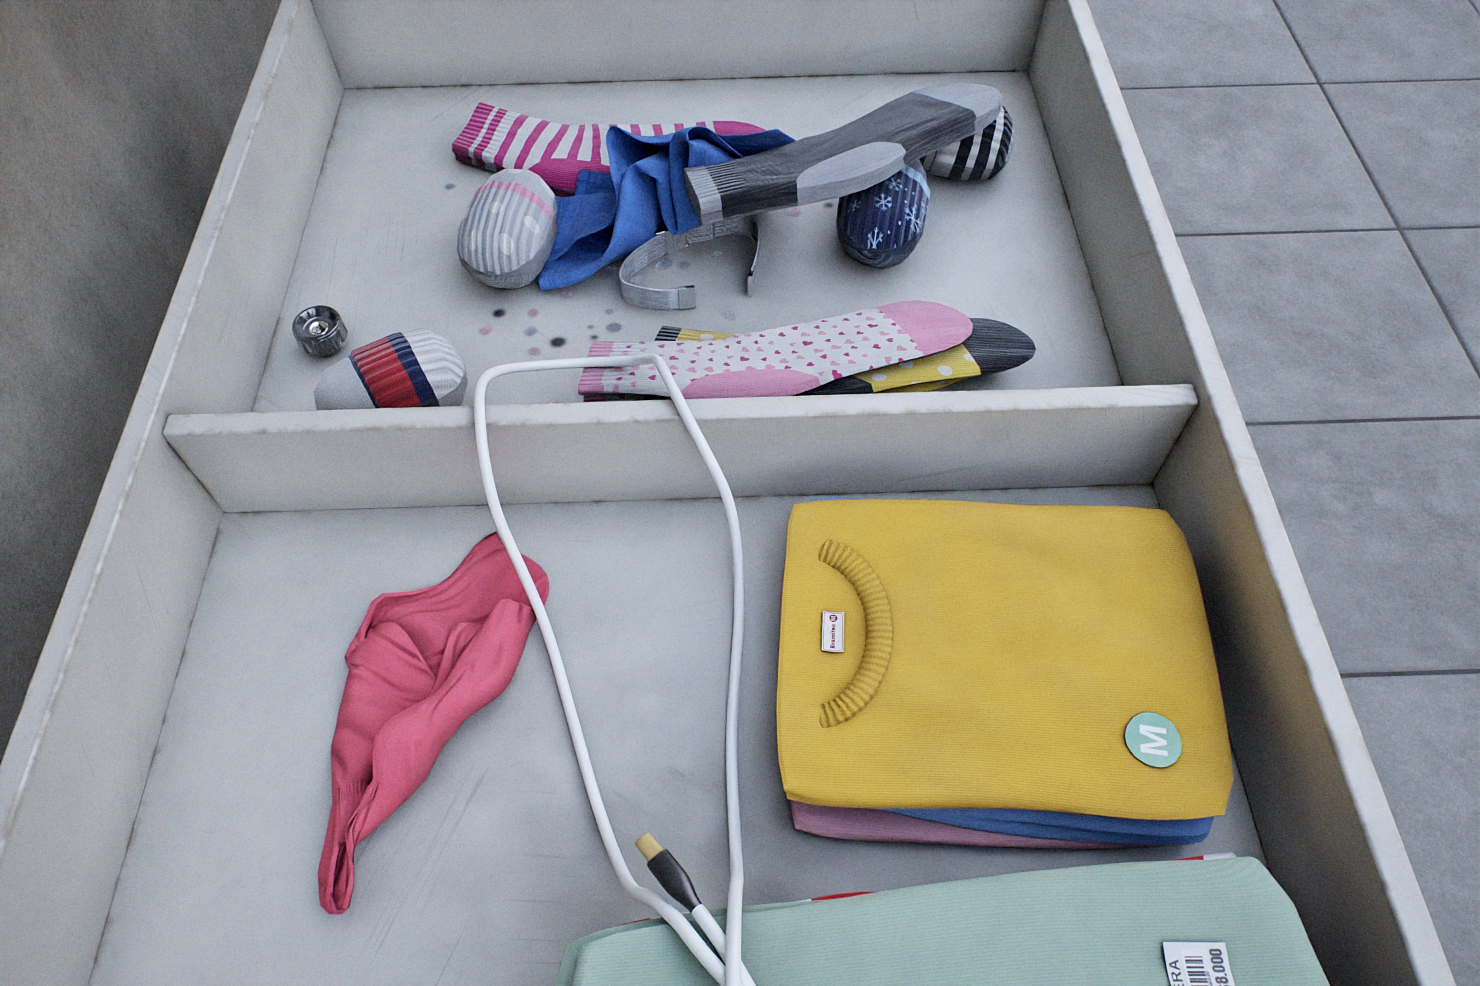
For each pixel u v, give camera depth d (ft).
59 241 2.273
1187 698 1.614
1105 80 2.255
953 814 1.605
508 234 2.186
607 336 2.252
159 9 2.712
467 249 2.205
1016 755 1.565
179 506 1.846
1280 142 6.182
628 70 2.714
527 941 1.579
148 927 1.595
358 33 2.603
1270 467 4.894
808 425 1.826
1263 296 5.498
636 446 1.863
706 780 1.713
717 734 1.757
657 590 1.909
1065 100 2.459
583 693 1.799
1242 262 5.637
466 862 1.644
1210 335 1.850
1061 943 1.317
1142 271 2.040
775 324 2.267
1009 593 1.711
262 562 1.949
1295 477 4.861
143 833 1.674
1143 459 1.949
